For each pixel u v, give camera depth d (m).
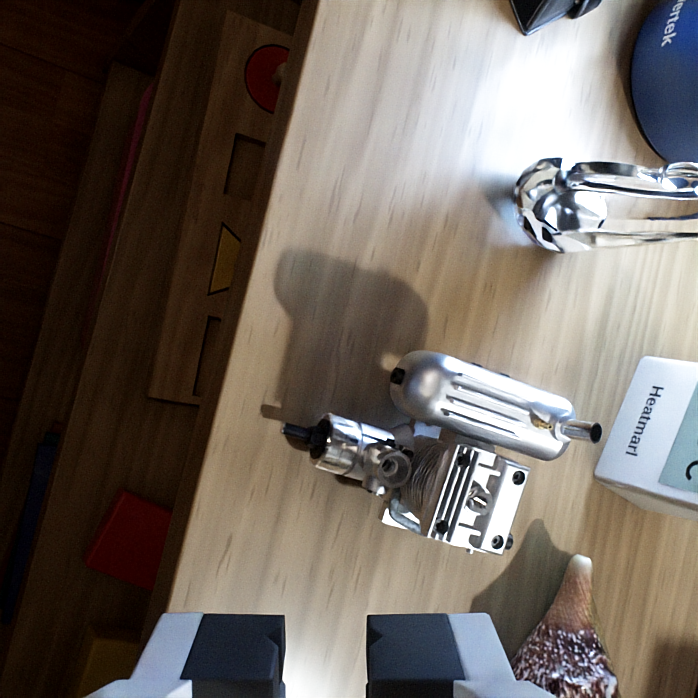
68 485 0.574
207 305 0.595
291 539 0.327
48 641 0.572
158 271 0.597
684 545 0.442
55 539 0.571
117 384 0.586
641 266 0.415
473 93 0.359
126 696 0.074
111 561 0.571
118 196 0.808
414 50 0.344
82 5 0.902
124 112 0.871
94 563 0.565
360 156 0.334
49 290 0.858
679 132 0.391
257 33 0.603
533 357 0.384
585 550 0.406
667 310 0.426
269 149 0.330
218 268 0.598
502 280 0.373
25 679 0.566
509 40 0.368
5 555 0.834
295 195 0.321
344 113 0.329
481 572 0.375
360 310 0.337
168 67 0.593
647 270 0.418
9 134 0.873
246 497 0.317
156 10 0.716
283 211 0.318
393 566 0.352
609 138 0.400
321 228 0.327
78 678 0.564
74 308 0.856
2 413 0.883
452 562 0.367
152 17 0.733
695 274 0.435
